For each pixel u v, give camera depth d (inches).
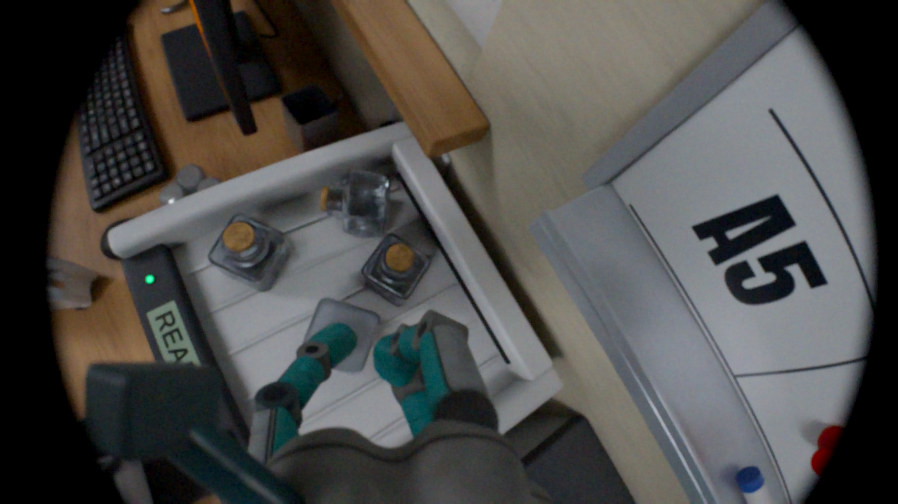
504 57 11.90
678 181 8.12
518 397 14.35
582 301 8.76
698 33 6.80
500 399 14.62
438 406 5.01
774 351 7.64
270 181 14.17
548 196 13.17
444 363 5.63
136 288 12.22
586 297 8.58
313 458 3.81
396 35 14.14
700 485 7.73
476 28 14.83
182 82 23.00
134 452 2.20
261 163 23.51
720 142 6.93
